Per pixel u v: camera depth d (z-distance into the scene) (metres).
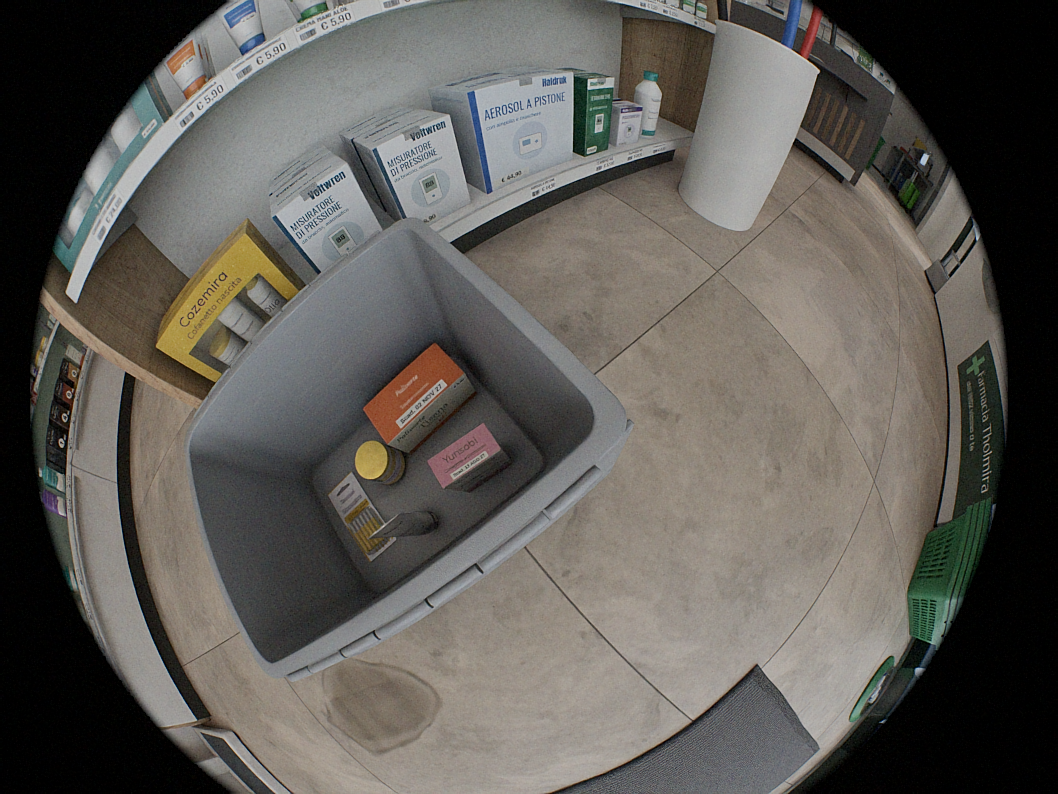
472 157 0.382
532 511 0.168
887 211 0.730
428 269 0.304
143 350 0.178
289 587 0.232
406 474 0.412
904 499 0.262
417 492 0.402
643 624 0.315
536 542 0.371
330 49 0.192
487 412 0.434
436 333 0.418
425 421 0.385
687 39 0.279
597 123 0.407
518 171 0.431
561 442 0.292
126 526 0.332
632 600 0.330
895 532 0.245
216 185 0.255
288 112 0.255
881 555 0.242
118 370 0.502
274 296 0.334
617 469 0.395
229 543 0.195
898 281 0.478
